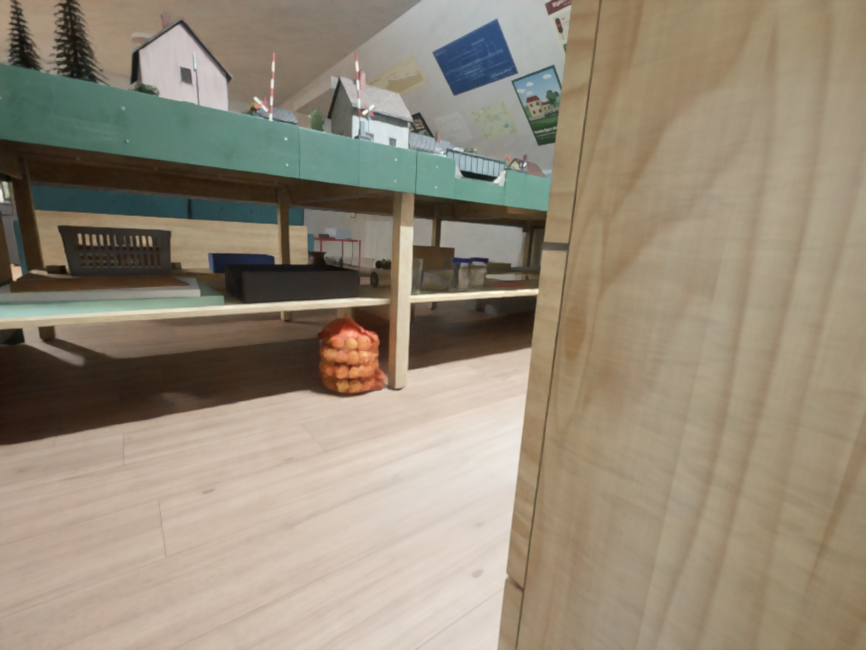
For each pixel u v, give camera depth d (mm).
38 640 556
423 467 1024
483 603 649
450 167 1389
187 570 681
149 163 1736
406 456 1071
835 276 128
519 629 261
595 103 185
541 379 229
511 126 3553
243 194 2314
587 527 212
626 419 188
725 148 148
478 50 3159
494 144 3857
